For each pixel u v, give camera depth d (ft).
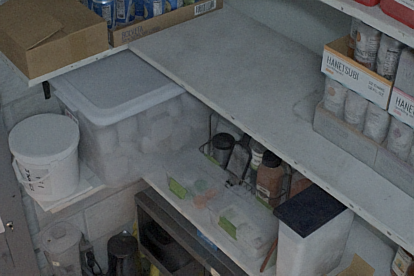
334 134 4.707
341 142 4.680
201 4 6.292
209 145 6.920
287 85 5.378
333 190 4.360
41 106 6.892
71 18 5.687
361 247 5.986
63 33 5.487
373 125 4.373
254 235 6.056
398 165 4.280
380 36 4.091
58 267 8.404
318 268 5.486
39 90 6.772
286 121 4.974
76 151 6.353
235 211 6.206
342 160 4.601
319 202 5.073
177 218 6.797
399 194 4.310
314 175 4.472
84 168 6.887
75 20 5.655
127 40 5.909
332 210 5.000
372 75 4.168
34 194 6.383
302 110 5.092
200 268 6.486
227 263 6.299
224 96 5.239
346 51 4.642
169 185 6.686
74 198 6.515
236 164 6.568
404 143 4.214
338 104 4.607
